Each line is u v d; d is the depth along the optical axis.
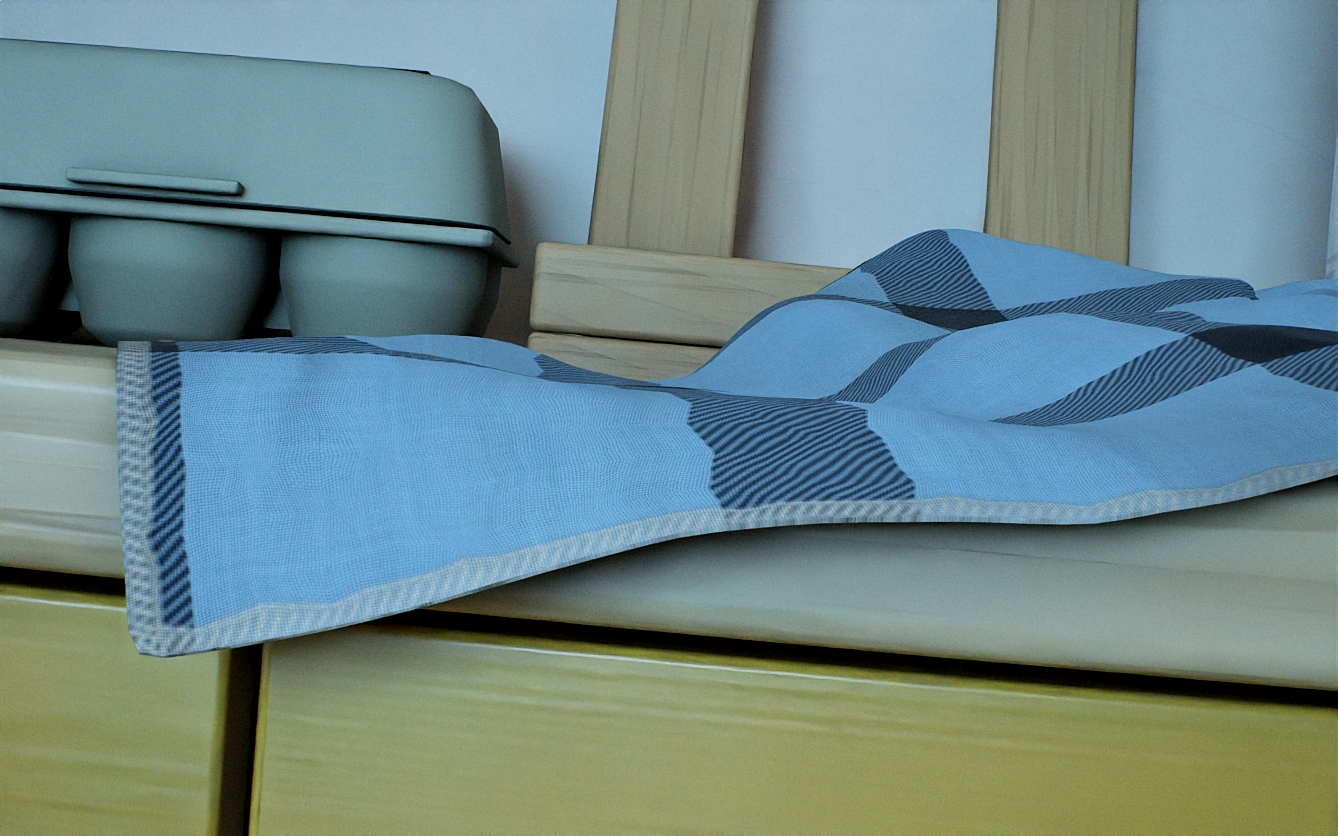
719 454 0.278
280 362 0.293
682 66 0.667
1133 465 0.283
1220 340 0.331
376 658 0.304
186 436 0.282
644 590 0.289
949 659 0.657
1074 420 0.317
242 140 0.612
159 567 0.274
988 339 0.366
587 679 0.303
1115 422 0.308
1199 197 0.734
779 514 0.268
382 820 0.304
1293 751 0.301
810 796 0.302
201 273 0.616
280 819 0.304
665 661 0.303
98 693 0.305
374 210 0.610
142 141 0.612
